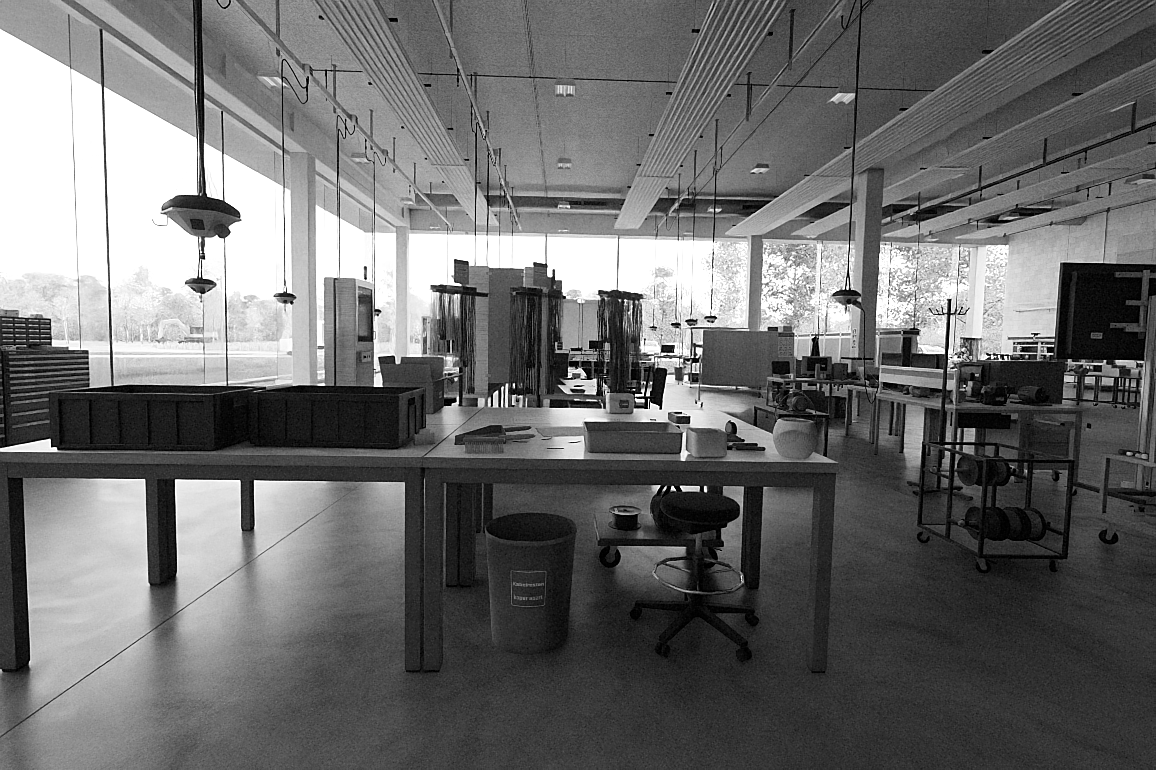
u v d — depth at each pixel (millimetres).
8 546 2133
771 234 24148
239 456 2129
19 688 2066
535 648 2349
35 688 2068
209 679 2143
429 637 2202
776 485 2203
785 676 2236
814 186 15843
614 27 9748
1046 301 22437
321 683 2131
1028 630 2643
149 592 2856
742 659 2319
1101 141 12331
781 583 3115
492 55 10783
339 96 12743
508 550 2307
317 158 14718
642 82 11774
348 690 2092
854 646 2471
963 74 9236
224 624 2554
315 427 2288
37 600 2748
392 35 8644
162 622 2561
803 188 16016
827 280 36082
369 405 2281
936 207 20657
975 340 18302
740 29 8337
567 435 2708
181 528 3813
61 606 2692
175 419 2157
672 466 2180
